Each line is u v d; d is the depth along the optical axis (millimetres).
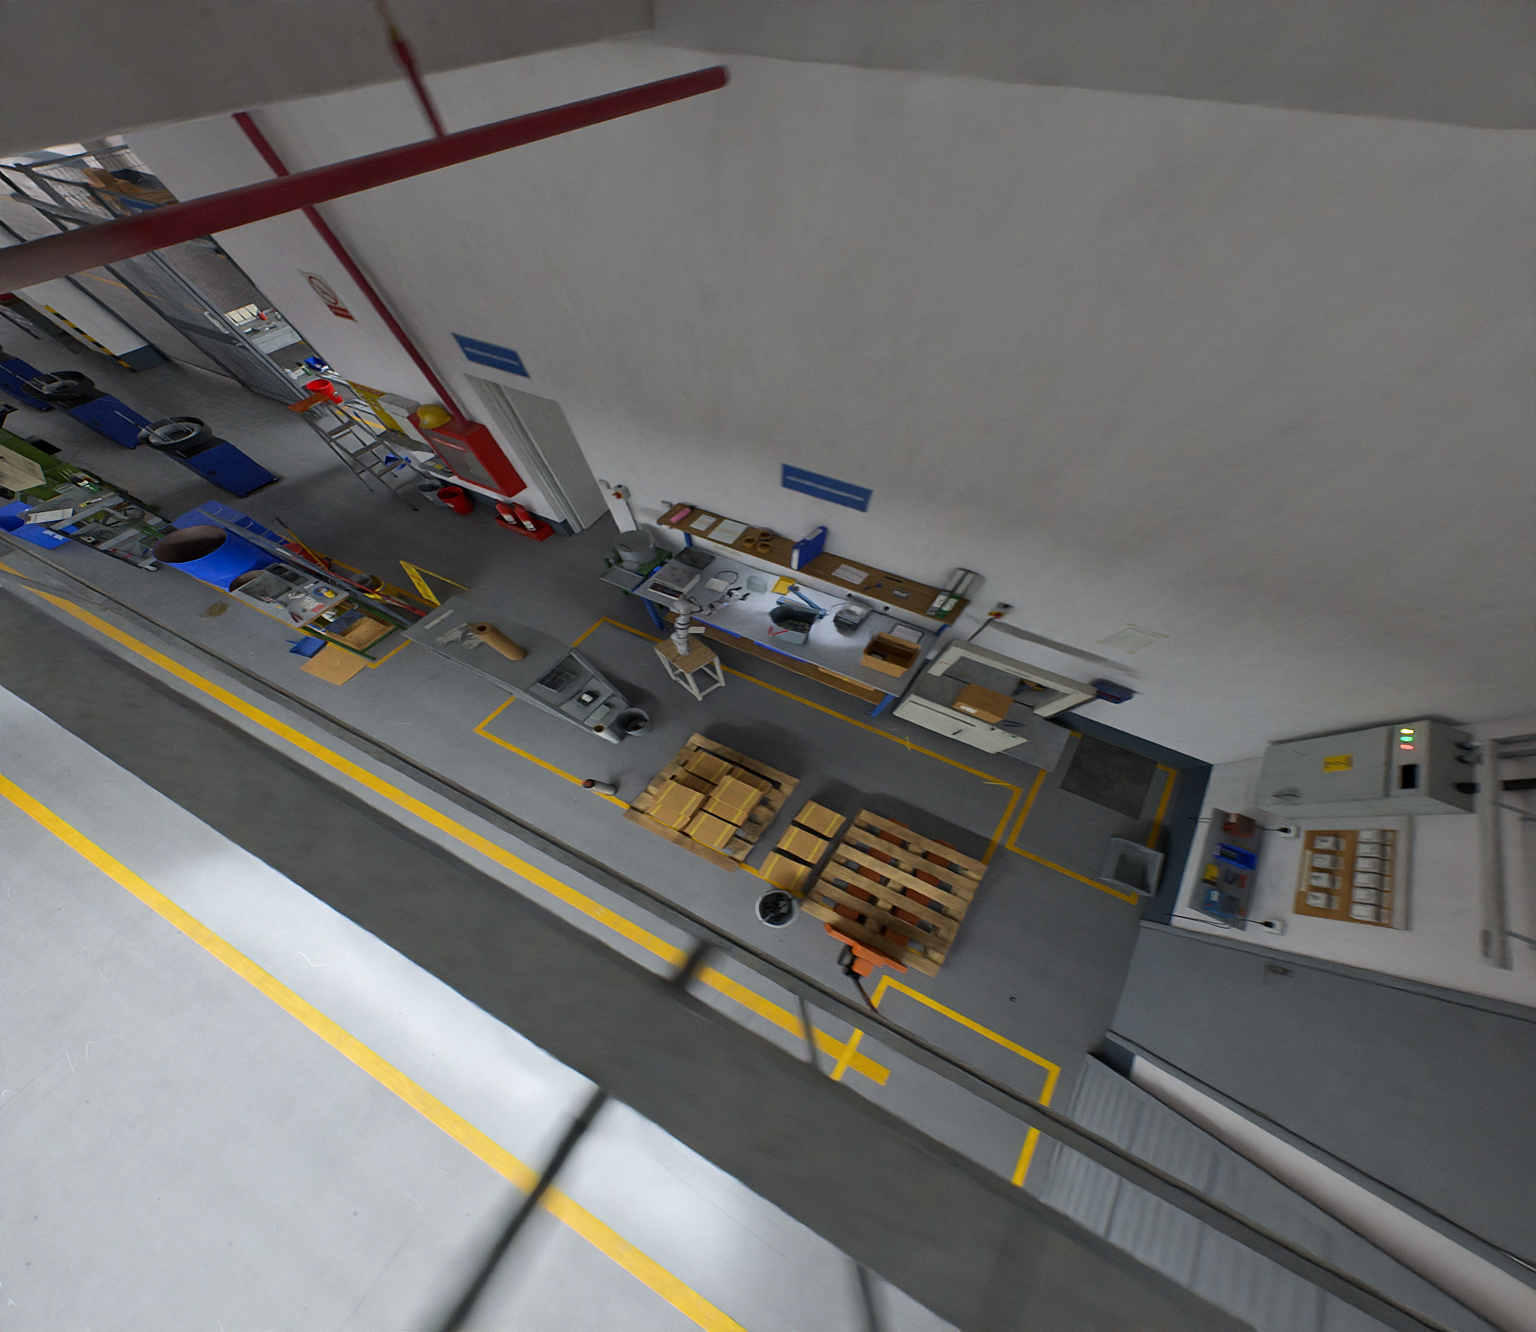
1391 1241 1630
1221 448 1787
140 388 6898
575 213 2061
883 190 1551
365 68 1049
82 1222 2640
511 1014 470
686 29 1420
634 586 4189
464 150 1057
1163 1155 2324
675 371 2596
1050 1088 2943
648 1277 2543
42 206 4717
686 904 3464
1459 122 1035
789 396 2419
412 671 4467
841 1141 424
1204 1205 1131
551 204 2071
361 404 5492
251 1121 2855
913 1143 425
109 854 3628
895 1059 3014
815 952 3312
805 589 4016
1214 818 3049
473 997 477
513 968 490
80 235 756
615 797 3863
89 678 665
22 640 697
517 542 5332
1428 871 2170
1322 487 1757
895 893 3394
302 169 2481
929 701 3554
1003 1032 3086
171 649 4586
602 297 2379
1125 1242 2234
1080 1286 381
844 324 1983
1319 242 1261
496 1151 2791
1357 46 1010
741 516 3549
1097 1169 2542
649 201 1888
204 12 865
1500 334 1266
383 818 593
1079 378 1785
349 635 4241
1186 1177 2186
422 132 2037
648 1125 2851
